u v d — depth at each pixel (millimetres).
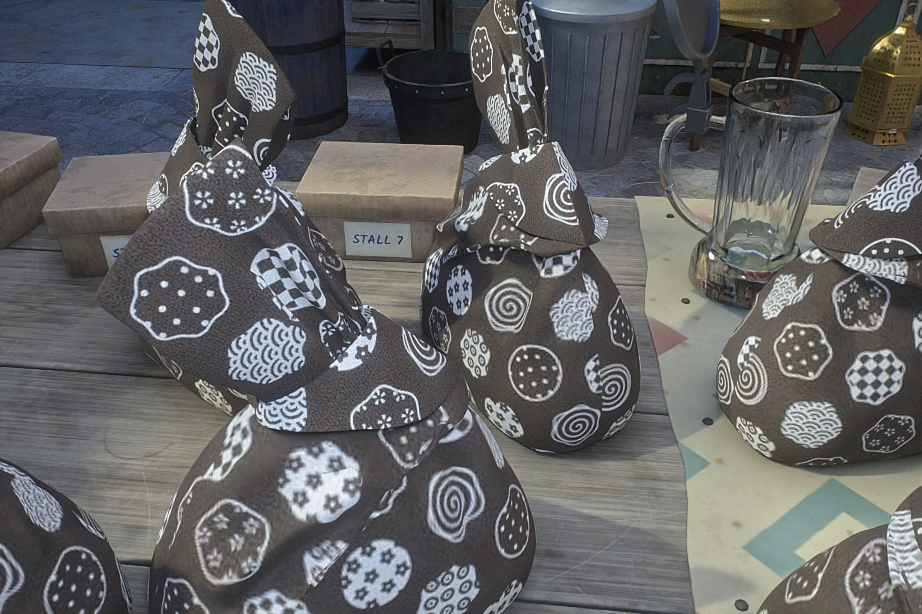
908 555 322
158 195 567
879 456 550
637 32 2503
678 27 614
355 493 358
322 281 342
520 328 533
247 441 362
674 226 824
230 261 315
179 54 3682
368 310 371
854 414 519
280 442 359
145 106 3183
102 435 585
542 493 541
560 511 528
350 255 772
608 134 2662
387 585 386
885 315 507
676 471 556
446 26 3039
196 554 366
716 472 554
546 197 514
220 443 372
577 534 513
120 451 572
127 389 625
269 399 363
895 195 488
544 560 497
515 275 540
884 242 491
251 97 485
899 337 507
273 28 2692
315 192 733
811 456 540
